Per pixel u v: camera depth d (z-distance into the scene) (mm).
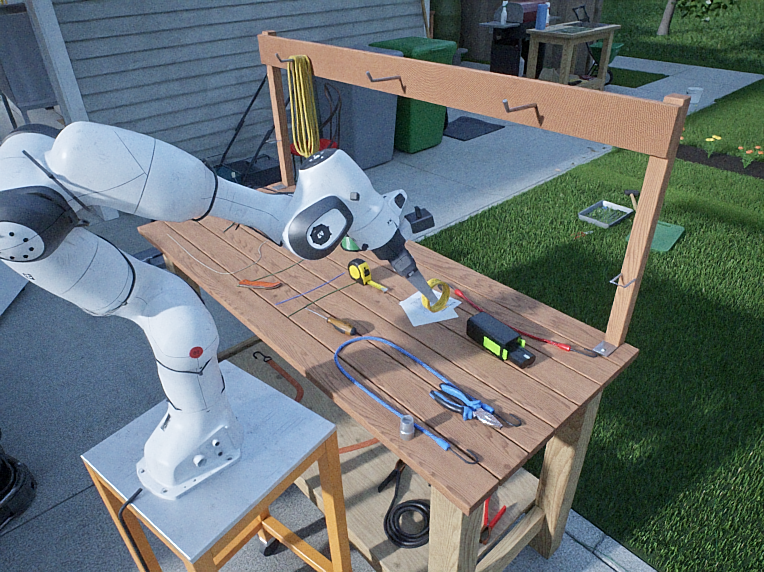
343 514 1350
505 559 1579
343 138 4719
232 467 1092
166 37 3877
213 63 4183
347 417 2008
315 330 1407
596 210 4021
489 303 1493
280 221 858
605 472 2052
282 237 855
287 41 1819
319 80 4617
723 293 3051
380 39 5170
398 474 1760
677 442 2164
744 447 2132
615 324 1295
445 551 1197
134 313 939
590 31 6082
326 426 1180
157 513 1005
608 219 3894
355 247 1760
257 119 4625
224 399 1083
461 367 1274
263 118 4659
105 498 1179
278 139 2154
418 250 1759
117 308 852
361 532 1612
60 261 770
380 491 1727
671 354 2624
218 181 839
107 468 1095
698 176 4512
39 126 737
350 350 1334
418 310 1471
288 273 1655
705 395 2382
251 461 1104
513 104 1249
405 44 4718
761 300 2980
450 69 1347
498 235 3729
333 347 1346
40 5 3280
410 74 1455
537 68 7386
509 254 3467
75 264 784
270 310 1489
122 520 1022
